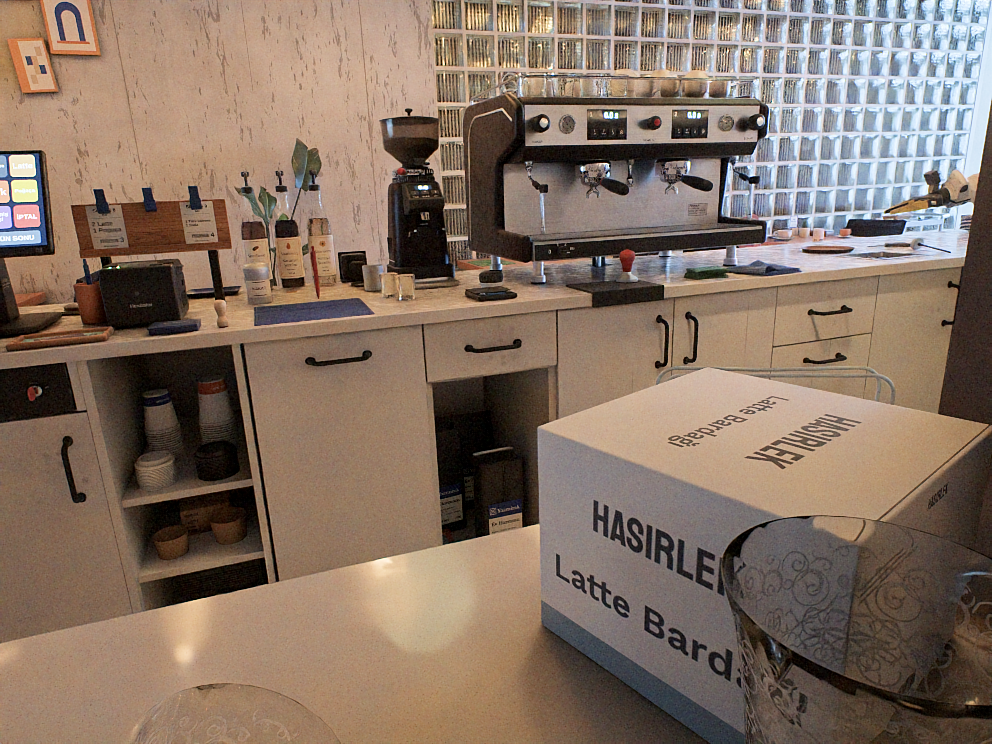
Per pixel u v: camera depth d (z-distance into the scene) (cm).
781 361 188.5
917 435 31.7
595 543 33.2
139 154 333.9
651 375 174.0
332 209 372.8
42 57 307.7
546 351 161.3
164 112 333.0
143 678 35.7
